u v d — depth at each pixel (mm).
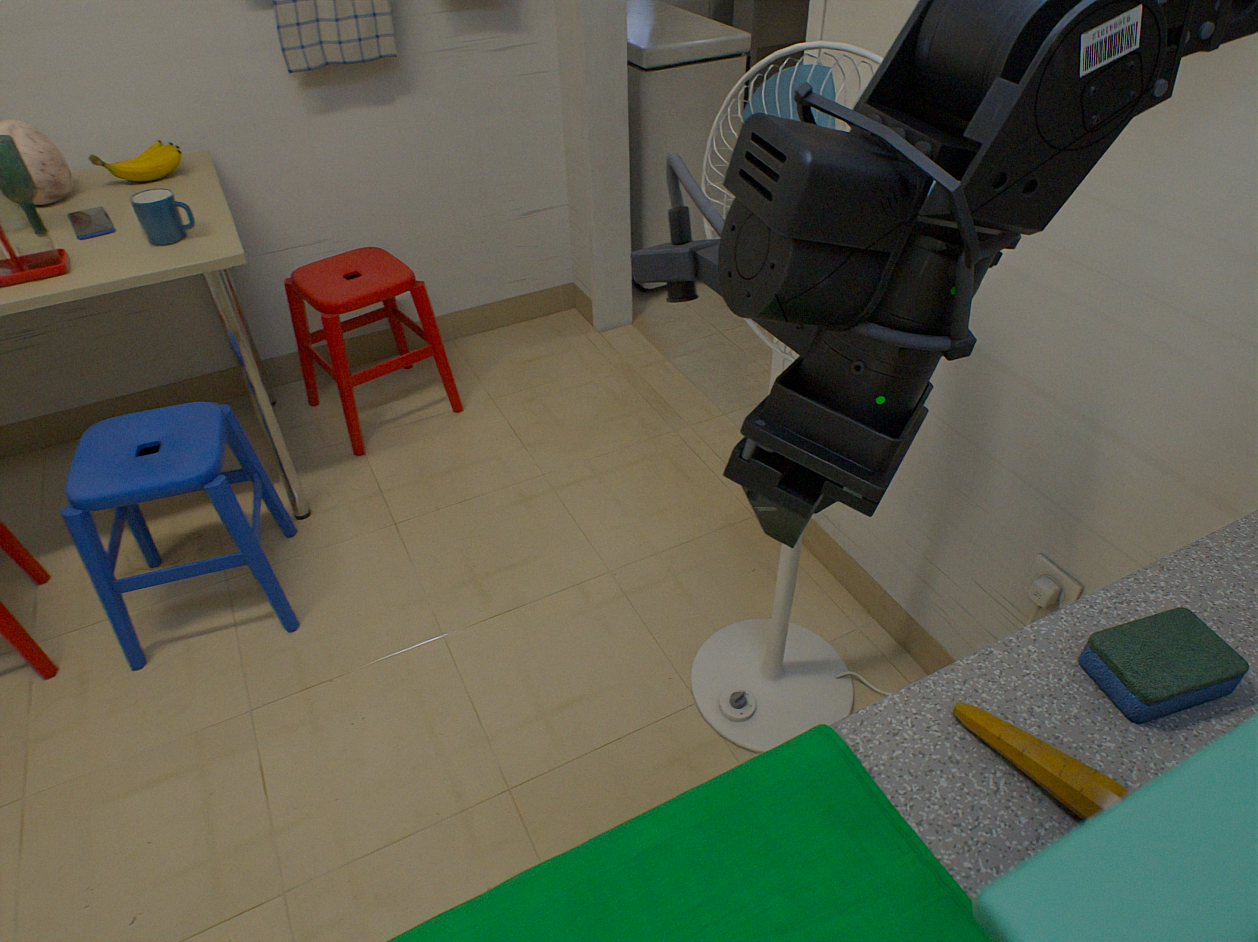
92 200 1863
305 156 2249
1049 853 107
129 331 2299
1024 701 631
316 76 2153
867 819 560
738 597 1875
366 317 2452
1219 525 1045
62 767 1587
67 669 1766
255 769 1574
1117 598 707
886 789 579
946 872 533
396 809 1506
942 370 1398
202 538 2066
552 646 1781
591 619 1836
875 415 376
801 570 1934
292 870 1425
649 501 2132
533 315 2865
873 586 1781
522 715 1651
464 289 2691
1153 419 1081
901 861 539
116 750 1613
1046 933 100
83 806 1525
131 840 1473
